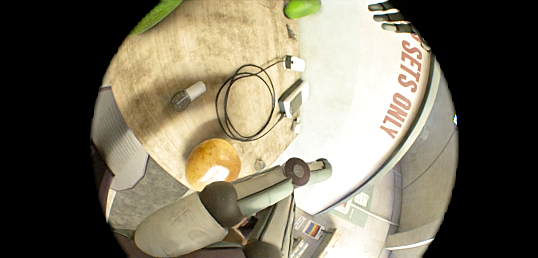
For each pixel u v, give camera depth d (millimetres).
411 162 858
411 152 919
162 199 529
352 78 180
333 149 369
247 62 129
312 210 1021
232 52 101
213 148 105
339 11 62
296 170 52
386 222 703
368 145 254
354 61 146
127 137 147
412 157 855
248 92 161
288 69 200
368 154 270
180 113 89
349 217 1005
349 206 1058
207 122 126
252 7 61
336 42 138
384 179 1219
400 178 1075
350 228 901
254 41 113
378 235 630
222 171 110
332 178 475
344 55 152
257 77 159
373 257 401
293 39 154
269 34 121
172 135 89
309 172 55
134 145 194
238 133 171
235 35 86
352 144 298
